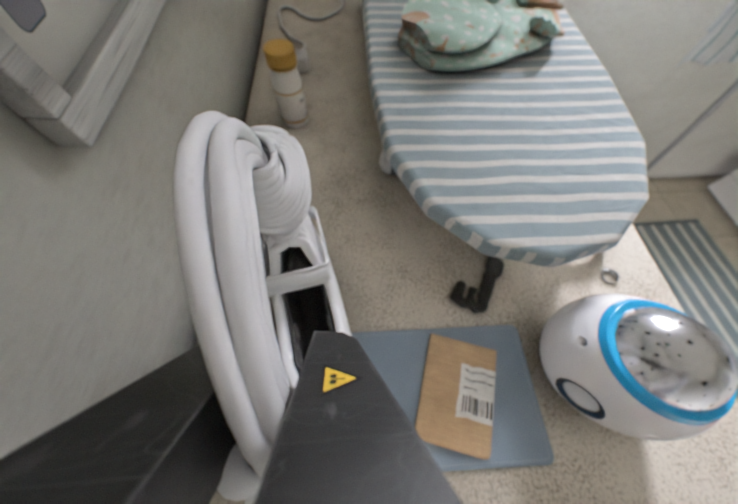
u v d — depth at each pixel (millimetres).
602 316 225
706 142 1407
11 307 153
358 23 580
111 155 214
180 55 306
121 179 222
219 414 68
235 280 64
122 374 217
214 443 66
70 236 182
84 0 191
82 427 57
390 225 363
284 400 78
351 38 555
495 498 243
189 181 66
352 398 64
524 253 228
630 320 213
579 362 224
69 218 182
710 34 624
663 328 199
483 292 318
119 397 64
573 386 234
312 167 402
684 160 1514
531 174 260
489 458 252
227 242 64
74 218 185
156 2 245
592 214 242
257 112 450
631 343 204
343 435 54
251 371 65
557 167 265
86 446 52
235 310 64
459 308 317
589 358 219
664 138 1364
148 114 254
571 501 244
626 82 1093
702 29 946
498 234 230
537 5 352
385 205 376
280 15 575
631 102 1173
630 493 248
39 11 163
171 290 275
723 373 183
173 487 53
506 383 280
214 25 387
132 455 50
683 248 1420
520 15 341
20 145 159
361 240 351
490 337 300
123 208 223
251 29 531
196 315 60
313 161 407
